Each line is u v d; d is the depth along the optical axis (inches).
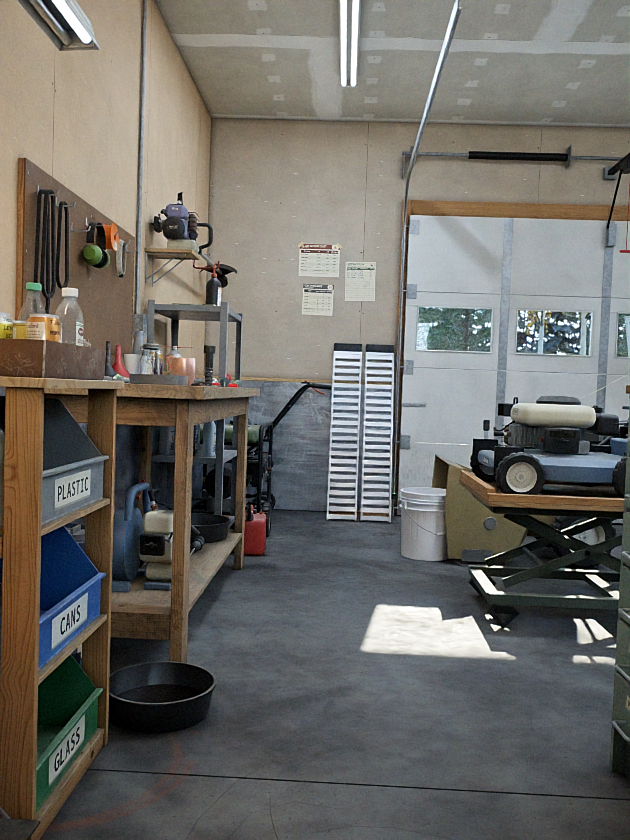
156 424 90.87
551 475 111.97
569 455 116.87
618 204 212.04
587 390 211.47
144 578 108.36
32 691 54.92
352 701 85.57
